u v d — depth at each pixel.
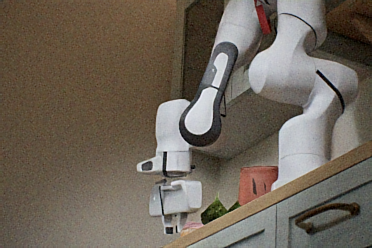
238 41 2.416
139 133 3.110
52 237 2.852
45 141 2.943
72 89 3.046
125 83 3.146
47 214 2.868
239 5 2.442
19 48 3.004
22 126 2.923
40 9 3.085
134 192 3.031
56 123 2.981
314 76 2.161
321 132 2.114
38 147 2.926
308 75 2.157
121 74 3.150
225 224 2.014
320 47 2.478
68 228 2.886
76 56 3.092
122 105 3.114
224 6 2.949
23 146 2.903
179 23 3.216
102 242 2.923
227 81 2.372
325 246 1.685
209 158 3.205
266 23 2.441
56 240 2.855
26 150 2.904
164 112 2.452
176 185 2.395
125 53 3.183
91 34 3.145
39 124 2.952
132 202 3.017
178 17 3.235
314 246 1.714
